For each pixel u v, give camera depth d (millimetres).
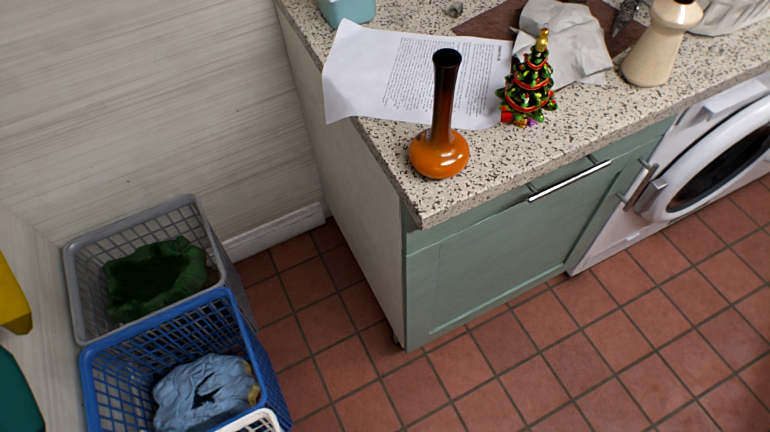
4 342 872
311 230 1689
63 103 960
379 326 1493
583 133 718
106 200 1196
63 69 911
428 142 647
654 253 1595
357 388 1395
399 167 695
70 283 1148
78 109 984
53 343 1025
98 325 1182
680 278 1544
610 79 777
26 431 711
